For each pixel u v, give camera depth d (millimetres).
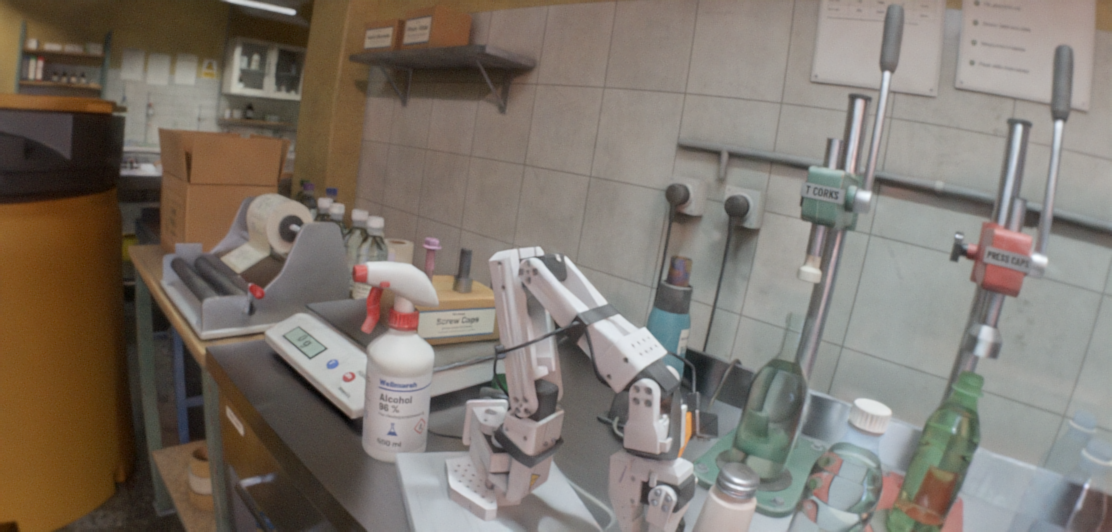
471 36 1445
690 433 449
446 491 521
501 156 1389
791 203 920
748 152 949
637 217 1137
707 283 1038
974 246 549
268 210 1025
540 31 1283
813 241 580
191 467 1217
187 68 4671
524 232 1349
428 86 1575
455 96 1497
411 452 586
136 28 4191
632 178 1139
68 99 1176
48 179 1113
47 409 1175
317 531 546
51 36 3627
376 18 1748
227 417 731
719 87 996
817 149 882
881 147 807
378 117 1757
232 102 5117
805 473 640
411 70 1624
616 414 752
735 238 996
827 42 847
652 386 394
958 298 734
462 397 773
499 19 1372
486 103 1416
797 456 685
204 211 1141
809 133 889
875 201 820
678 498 393
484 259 1447
